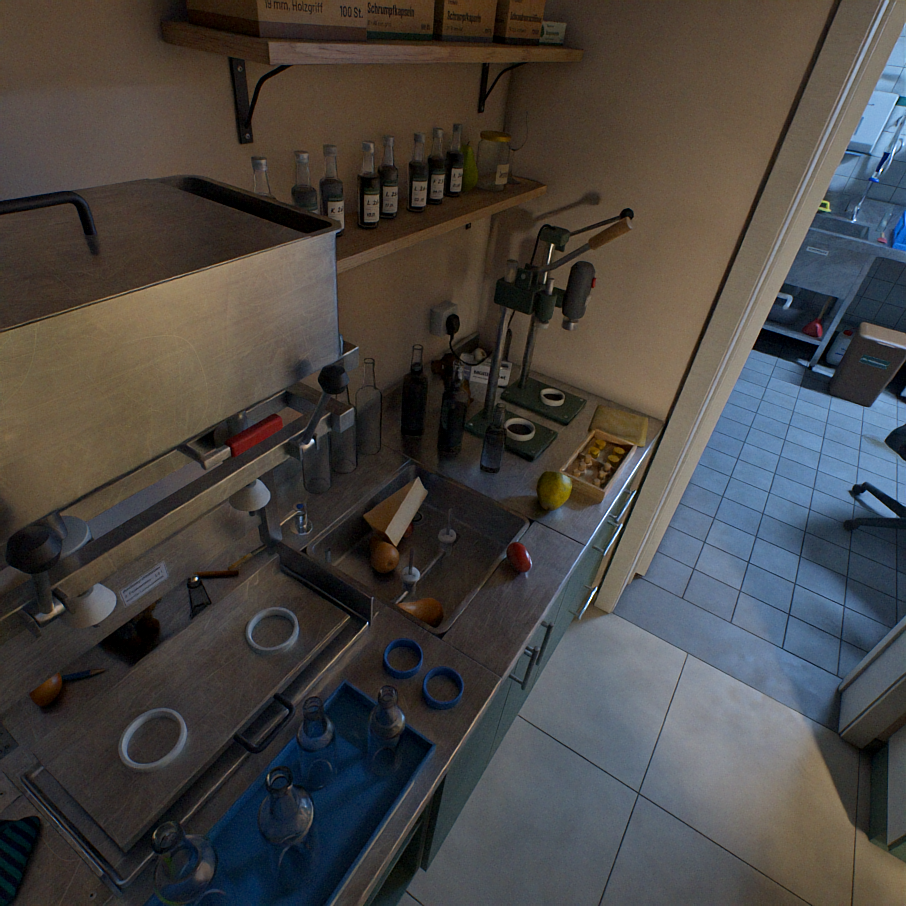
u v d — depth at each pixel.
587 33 1.375
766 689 2.091
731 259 1.446
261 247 0.527
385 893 1.405
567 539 1.321
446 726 0.953
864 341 3.643
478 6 1.085
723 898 1.571
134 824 0.758
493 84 1.411
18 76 0.660
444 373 1.619
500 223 1.734
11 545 0.411
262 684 0.926
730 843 1.680
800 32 1.175
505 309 1.429
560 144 1.531
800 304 4.332
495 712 1.336
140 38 0.749
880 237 3.766
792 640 2.274
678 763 1.847
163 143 0.829
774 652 2.221
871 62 1.323
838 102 1.196
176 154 0.851
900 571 2.644
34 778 0.825
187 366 0.512
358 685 0.993
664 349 1.652
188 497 0.633
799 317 4.382
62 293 0.417
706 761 1.862
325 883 0.766
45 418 0.424
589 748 1.855
